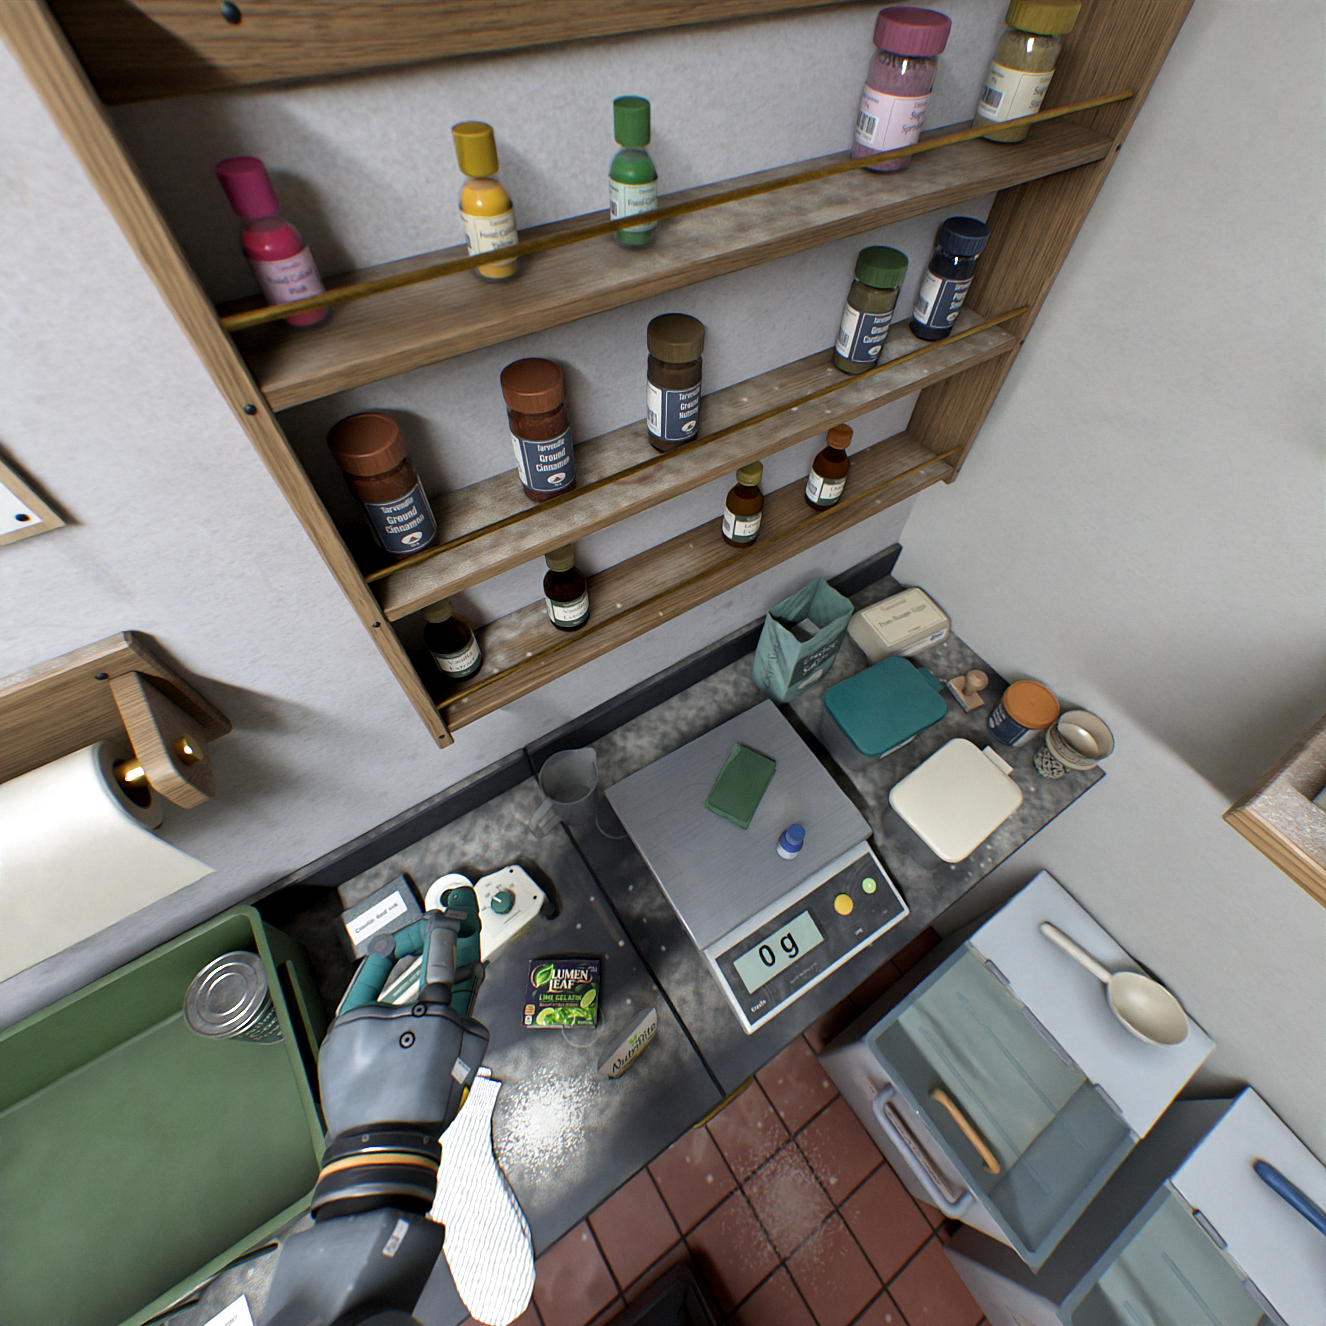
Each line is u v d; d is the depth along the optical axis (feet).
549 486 1.704
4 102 0.902
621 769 3.246
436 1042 1.192
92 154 0.768
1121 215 2.243
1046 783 3.306
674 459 1.895
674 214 1.262
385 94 1.125
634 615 2.310
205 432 1.338
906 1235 4.555
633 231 1.333
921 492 3.561
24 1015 2.348
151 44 0.910
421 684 1.806
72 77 0.719
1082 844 3.748
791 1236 4.525
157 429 1.286
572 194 1.419
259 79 0.994
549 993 2.598
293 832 2.494
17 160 0.945
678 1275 4.020
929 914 2.923
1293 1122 3.387
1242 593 2.461
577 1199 2.322
